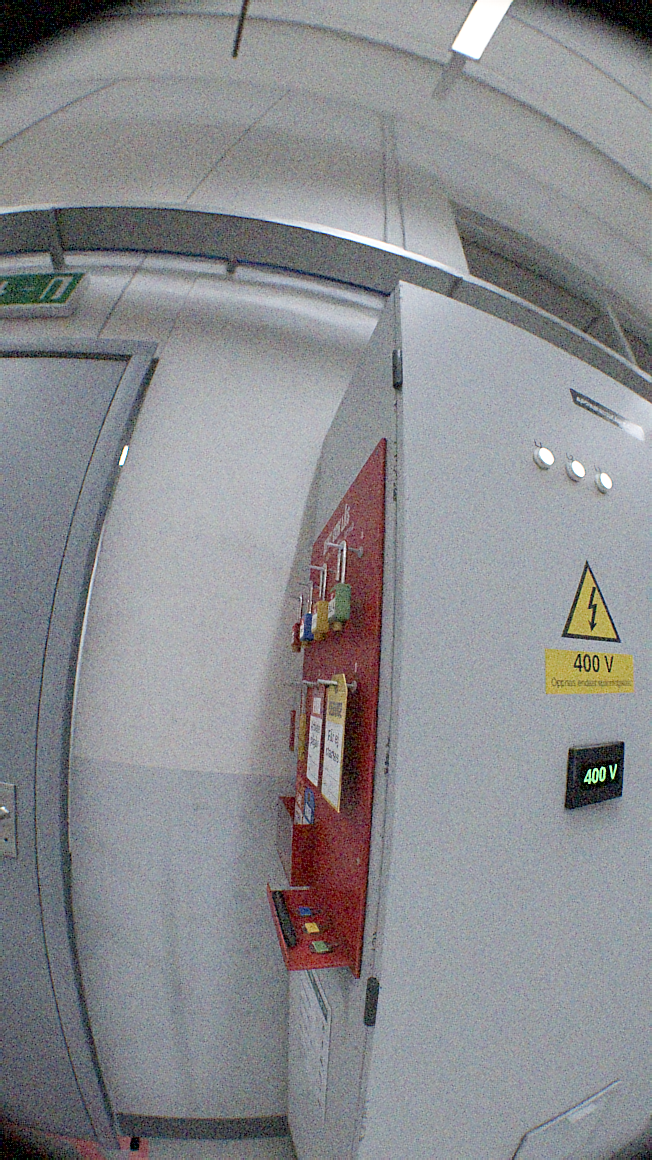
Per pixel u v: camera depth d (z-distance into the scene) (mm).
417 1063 263
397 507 410
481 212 1620
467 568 400
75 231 695
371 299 1124
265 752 756
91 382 760
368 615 436
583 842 375
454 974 302
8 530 649
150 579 762
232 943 639
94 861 605
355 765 415
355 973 320
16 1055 360
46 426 710
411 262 884
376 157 1521
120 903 597
